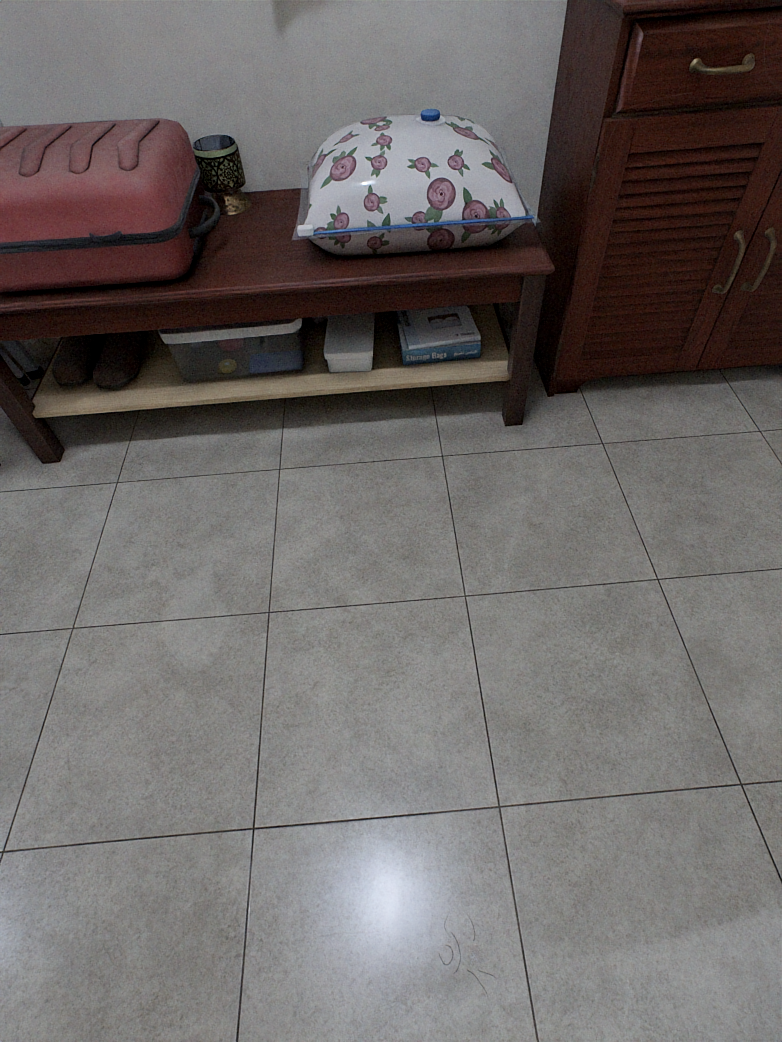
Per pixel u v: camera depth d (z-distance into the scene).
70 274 1.199
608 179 1.211
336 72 1.363
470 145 1.199
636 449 1.538
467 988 0.866
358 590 1.303
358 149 1.193
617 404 1.649
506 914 0.920
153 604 1.300
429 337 1.517
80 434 1.658
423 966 0.884
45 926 0.936
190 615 1.279
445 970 0.880
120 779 1.070
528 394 1.689
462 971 0.879
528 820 1.002
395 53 1.343
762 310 1.487
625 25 1.034
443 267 1.252
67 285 1.224
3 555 1.401
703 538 1.353
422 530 1.399
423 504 1.449
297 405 1.698
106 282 1.225
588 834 0.985
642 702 1.121
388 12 1.288
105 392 1.521
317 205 1.199
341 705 1.142
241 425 1.654
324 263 1.282
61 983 0.890
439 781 1.048
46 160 1.143
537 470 1.505
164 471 1.554
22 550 1.408
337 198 1.189
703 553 1.328
